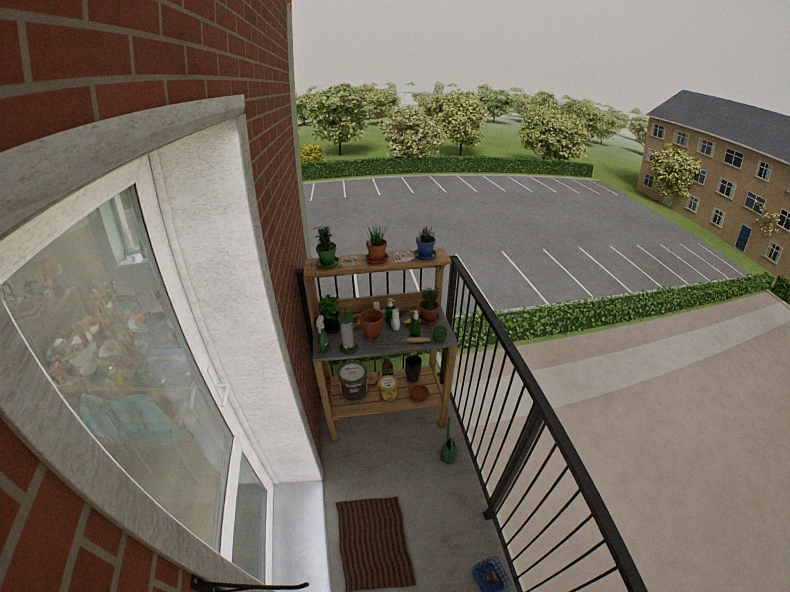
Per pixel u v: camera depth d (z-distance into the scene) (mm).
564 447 1035
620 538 727
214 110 687
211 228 1083
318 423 2341
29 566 125
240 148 969
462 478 2043
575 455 1002
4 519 122
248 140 1015
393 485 2015
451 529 1747
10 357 165
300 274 2045
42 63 180
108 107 313
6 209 165
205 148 939
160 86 444
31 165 188
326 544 1659
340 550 1627
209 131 913
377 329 1965
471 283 1915
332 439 2285
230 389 1469
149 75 402
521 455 1376
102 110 302
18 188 176
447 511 1851
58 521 177
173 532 349
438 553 1622
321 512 1834
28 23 145
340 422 2439
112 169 344
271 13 1315
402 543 1672
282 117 1795
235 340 1343
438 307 2075
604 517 797
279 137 1700
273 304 1313
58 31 187
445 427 2397
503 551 1598
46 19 165
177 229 1057
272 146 1506
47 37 175
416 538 1708
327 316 1953
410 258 1950
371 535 1719
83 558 187
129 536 272
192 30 527
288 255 1866
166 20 413
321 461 2156
